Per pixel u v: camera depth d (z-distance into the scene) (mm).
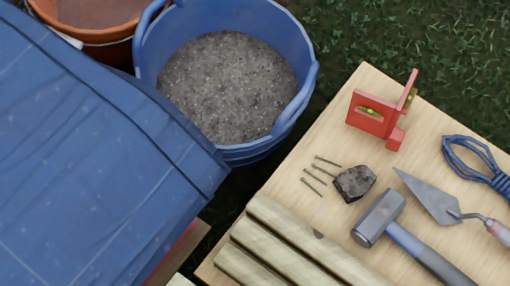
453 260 1549
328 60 1910
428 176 1606
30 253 1337
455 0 1971
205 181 1460
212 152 1468
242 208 1781
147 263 1405
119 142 1397
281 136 1666
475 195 1594
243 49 1778
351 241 1558
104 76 1443
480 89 1892
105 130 1398
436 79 1889
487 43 1932
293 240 1517
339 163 1612
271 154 1777
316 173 1604
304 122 1854
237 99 1733
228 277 1530
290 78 1756
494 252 1556
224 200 1787
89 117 1405
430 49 1923
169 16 1689
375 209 1535
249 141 1702
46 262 1341
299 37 1683
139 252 1401
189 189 1444
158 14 1758
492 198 1593
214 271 1533
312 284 1489
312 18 1947
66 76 1437
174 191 1432
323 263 1510
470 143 1631
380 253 1551
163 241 1419
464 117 1867
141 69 1648
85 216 1366
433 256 1518
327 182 1598
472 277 1538
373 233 1520
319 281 1491
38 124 1402
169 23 1704
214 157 1469
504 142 1846
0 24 1474
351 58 1912
